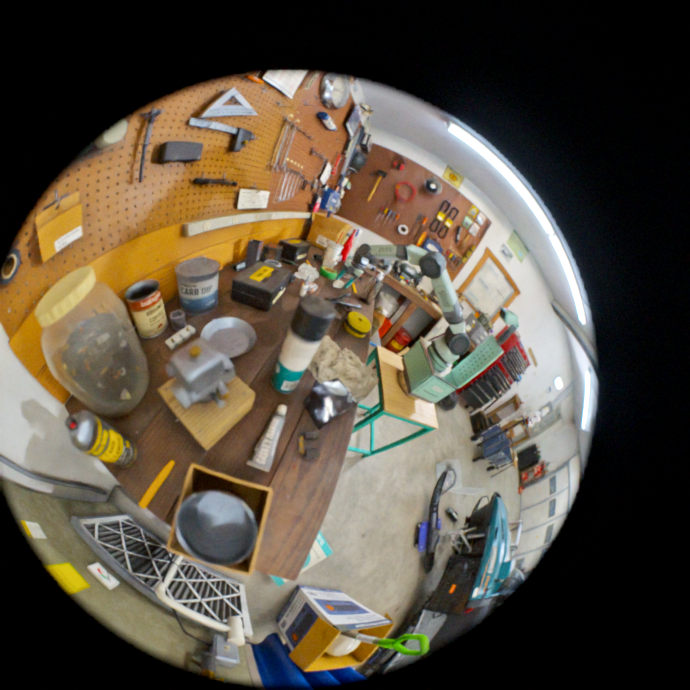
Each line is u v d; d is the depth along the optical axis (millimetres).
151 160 119
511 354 1263
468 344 563
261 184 504
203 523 251
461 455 1738
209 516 262
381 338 2262
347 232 1259
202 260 472
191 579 338
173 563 318
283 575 229
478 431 1983
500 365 1485
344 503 1176
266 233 833
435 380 664
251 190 477
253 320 572
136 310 345
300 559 256
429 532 995
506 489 1607
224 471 325
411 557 933
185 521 184
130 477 250
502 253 843
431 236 1342
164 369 400
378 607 606
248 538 199
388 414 797
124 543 283
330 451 406
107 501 475
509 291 1087
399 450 1550
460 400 2402
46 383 169
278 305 651
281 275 624
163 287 470
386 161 864
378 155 835
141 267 345
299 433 412
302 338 304
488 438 1615
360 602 660
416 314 2201
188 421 287
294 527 295
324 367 522
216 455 337
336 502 1170
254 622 475
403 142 529
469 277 1395
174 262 449
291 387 437
